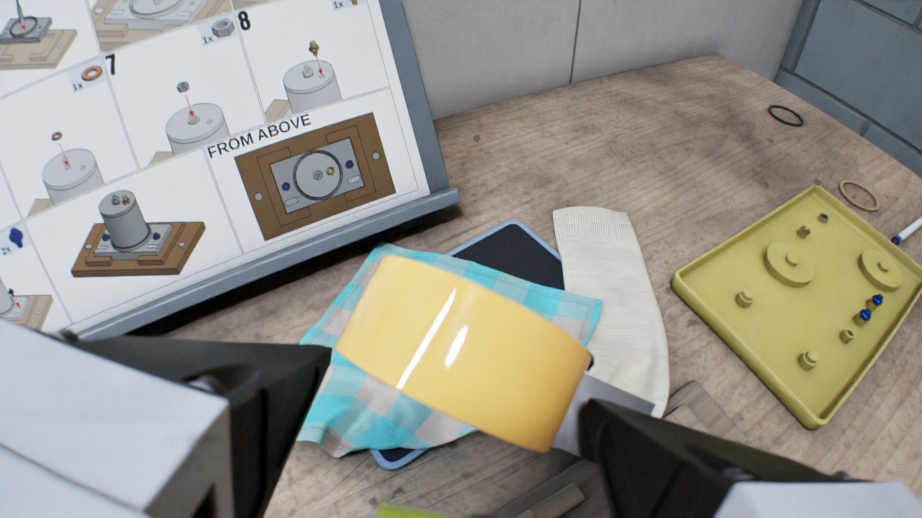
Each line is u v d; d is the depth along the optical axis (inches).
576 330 12.31
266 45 11.80
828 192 17.31
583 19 20.99
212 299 13.54
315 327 12.54
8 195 9.42
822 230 15.41
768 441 10.08
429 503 9.51
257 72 11.89
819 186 16.57
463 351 3.52
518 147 19.09
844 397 10.08
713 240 15.22
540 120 20.66
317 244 13.29
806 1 28.93
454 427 10.21
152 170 11.23
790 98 23.70
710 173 18.00
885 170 18.79
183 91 11.11
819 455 9.63
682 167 18.24
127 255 11.39
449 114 21.05
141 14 10.04
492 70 20.54
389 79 13.61
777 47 31.64
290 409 3.28
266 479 2.87
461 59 19.34
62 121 9.76
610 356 11.13
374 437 10.07
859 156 19.56
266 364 3.18
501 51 20.06
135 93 10.53
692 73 25.15
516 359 3.58
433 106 20.30
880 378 10.97
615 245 14.89
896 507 2.02
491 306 3.62
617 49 23.45
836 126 21.66
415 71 13.92
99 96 10.09
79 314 11.02
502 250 14.75
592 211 15.66
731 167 18.35
